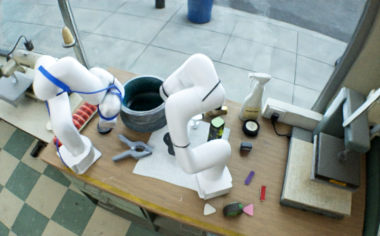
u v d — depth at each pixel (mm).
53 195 1782
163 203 921
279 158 1052
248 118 1149
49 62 699
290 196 867
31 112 1342
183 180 982
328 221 869
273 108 1108
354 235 817
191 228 1324
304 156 973
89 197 1537
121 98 844
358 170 765
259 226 870
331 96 1059
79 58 1522
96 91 740
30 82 1332
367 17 708
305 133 1089
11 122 1291
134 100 1195
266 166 1027
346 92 812
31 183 1825
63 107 843
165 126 1141
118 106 838
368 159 1046
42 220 1644
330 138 849
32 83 1339
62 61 644
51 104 845
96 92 739
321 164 783
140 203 917
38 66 679
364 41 788
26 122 1296
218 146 756
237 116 1188
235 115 1192
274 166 1028
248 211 901
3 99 1306
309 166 944
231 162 1037
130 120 1050
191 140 1099
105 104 816
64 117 816
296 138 1066
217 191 889
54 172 1906
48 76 633
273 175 1002
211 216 895
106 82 785
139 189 952
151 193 944
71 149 903
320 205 840
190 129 1135
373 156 1003
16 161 1937
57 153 948
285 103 1124
